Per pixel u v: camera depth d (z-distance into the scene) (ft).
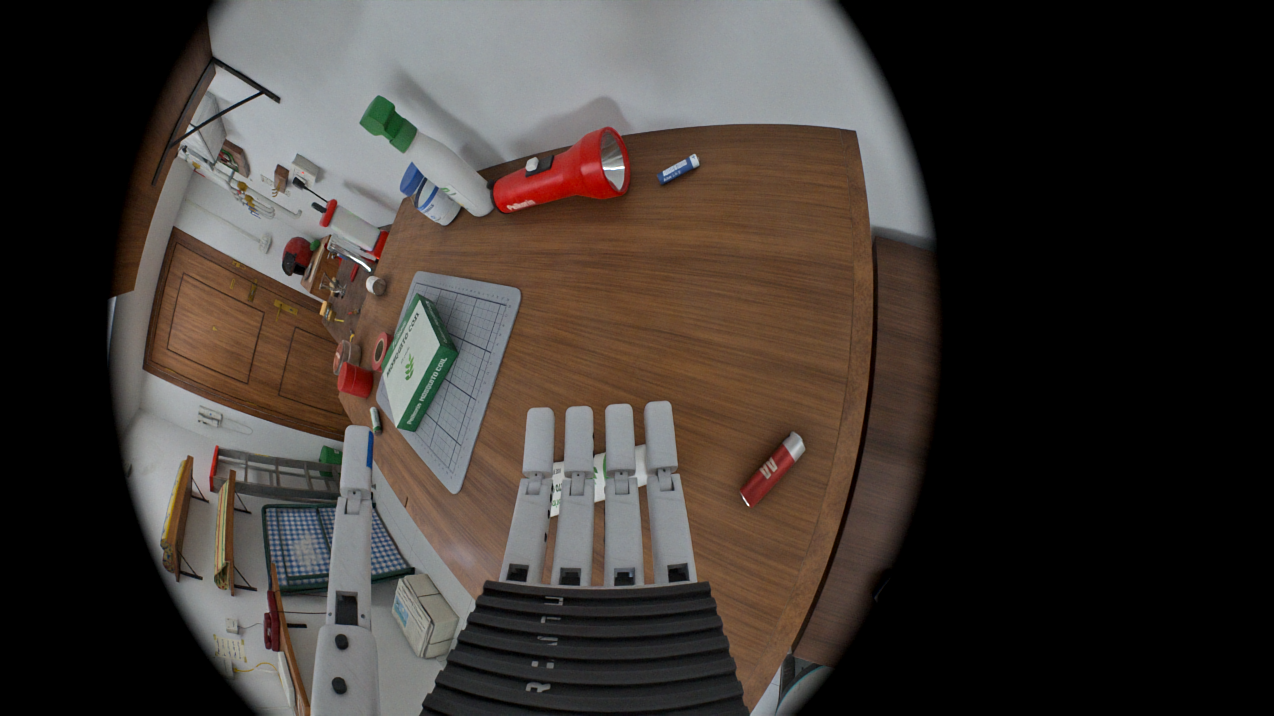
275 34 0.919
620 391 0.837
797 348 0.555
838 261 0.512
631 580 0.317
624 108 0.957
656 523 0.361
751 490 0.515
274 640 2.423
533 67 0.940
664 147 0.941
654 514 0.374
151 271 3.733
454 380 1.316
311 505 5.769
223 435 5.977
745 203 0.715
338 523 0.330
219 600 2.502
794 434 0.489
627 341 0.864
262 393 6.834
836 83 0.434
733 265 0.708
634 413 0.793
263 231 6.340
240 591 2.982
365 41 0.973
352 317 3.446
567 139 1.234
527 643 0.214
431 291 1.664
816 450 0.472
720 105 0.750
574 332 0.993
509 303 1.219
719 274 0.729
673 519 0.356
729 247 0.725
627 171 0.989
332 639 0.202
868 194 0.606
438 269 1.698
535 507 0.420
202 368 5.483
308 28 0.902
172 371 4.775
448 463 1.202
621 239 0.967
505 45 0.883
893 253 0.597
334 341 8.277
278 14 0.800
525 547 0.371
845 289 0.491
